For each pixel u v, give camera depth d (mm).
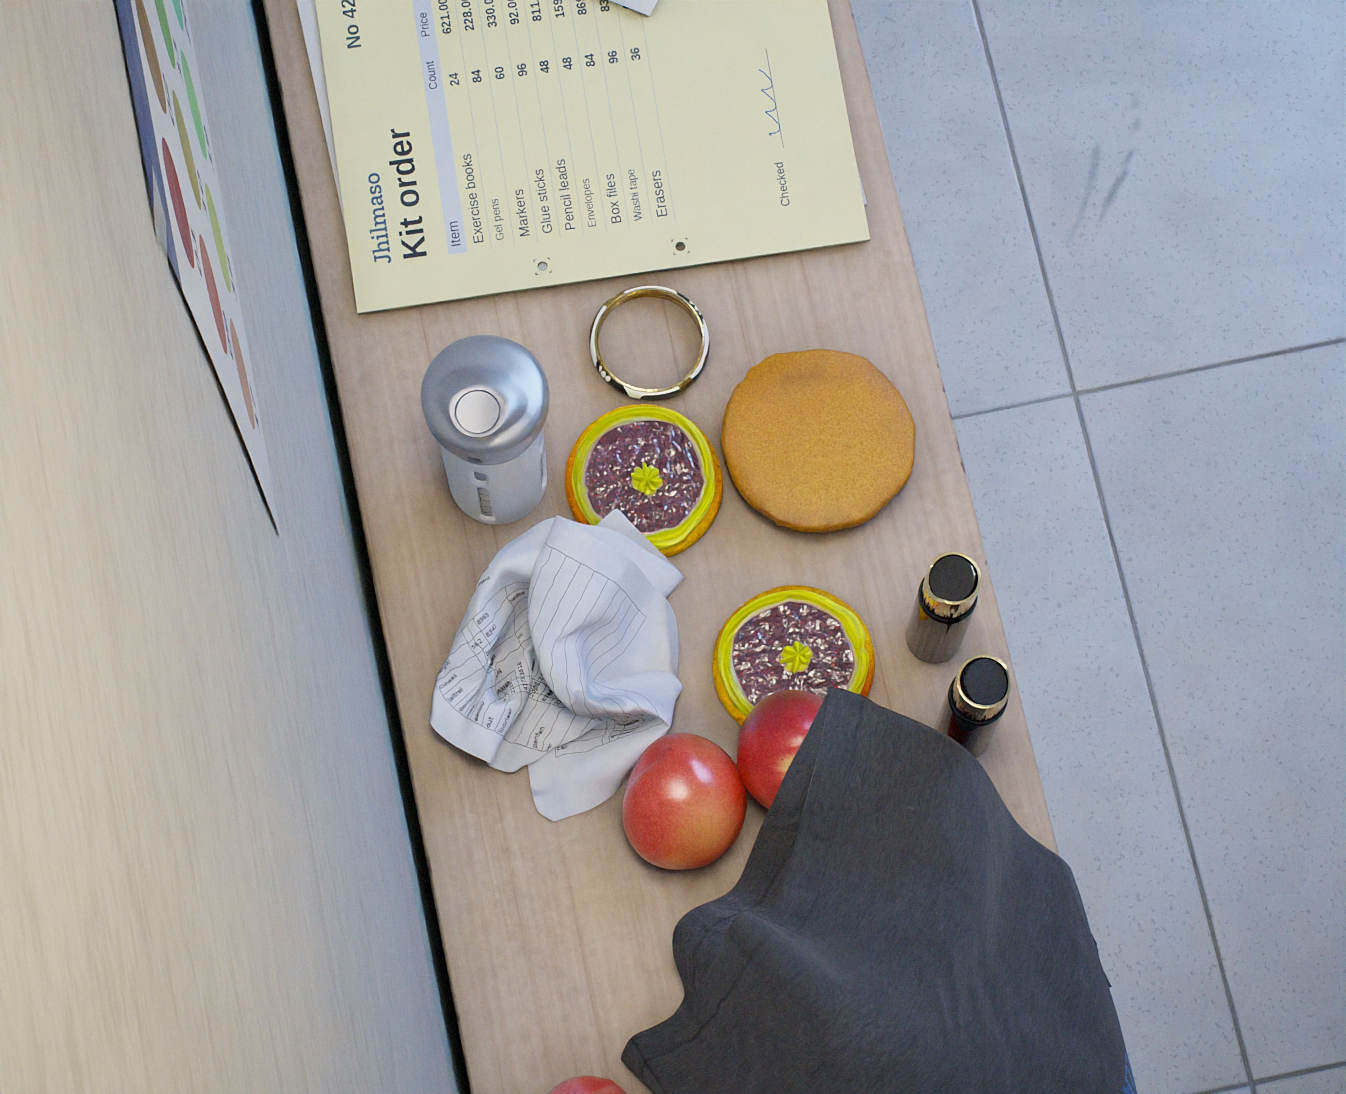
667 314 1904
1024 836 1800
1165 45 2950
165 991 542
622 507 1859
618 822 1821
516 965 1799
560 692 1792
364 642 1738
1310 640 2797
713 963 1737
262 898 770
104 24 819
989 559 2817
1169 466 2840
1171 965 2720
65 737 481
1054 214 2904
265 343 1313
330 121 1932
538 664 1836
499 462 1748
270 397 1268
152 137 890
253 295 1294
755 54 1941
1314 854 2746
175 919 578
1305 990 2715
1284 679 2788
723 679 1829
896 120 2929
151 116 902
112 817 518
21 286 538
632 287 1901
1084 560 2817
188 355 880
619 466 1865
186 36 1147
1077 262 2892
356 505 2065
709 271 1911
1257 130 2927
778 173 1920
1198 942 2726
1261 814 2756
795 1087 1697
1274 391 2859
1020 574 2813
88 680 522
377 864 1383
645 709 1797
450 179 1918
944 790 1749
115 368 670
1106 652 2794
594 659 1827
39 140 611
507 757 1826
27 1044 393
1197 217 2904
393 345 1898
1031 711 2780
